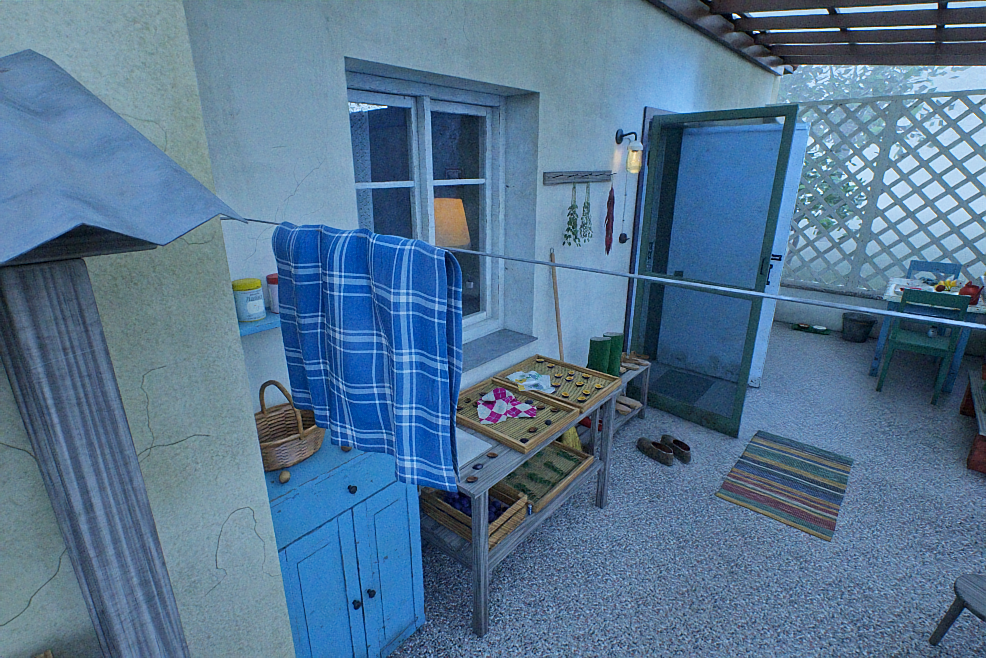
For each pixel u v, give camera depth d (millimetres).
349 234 626
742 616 2010
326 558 1469
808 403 3794
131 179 370
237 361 868
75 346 377
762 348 3929
